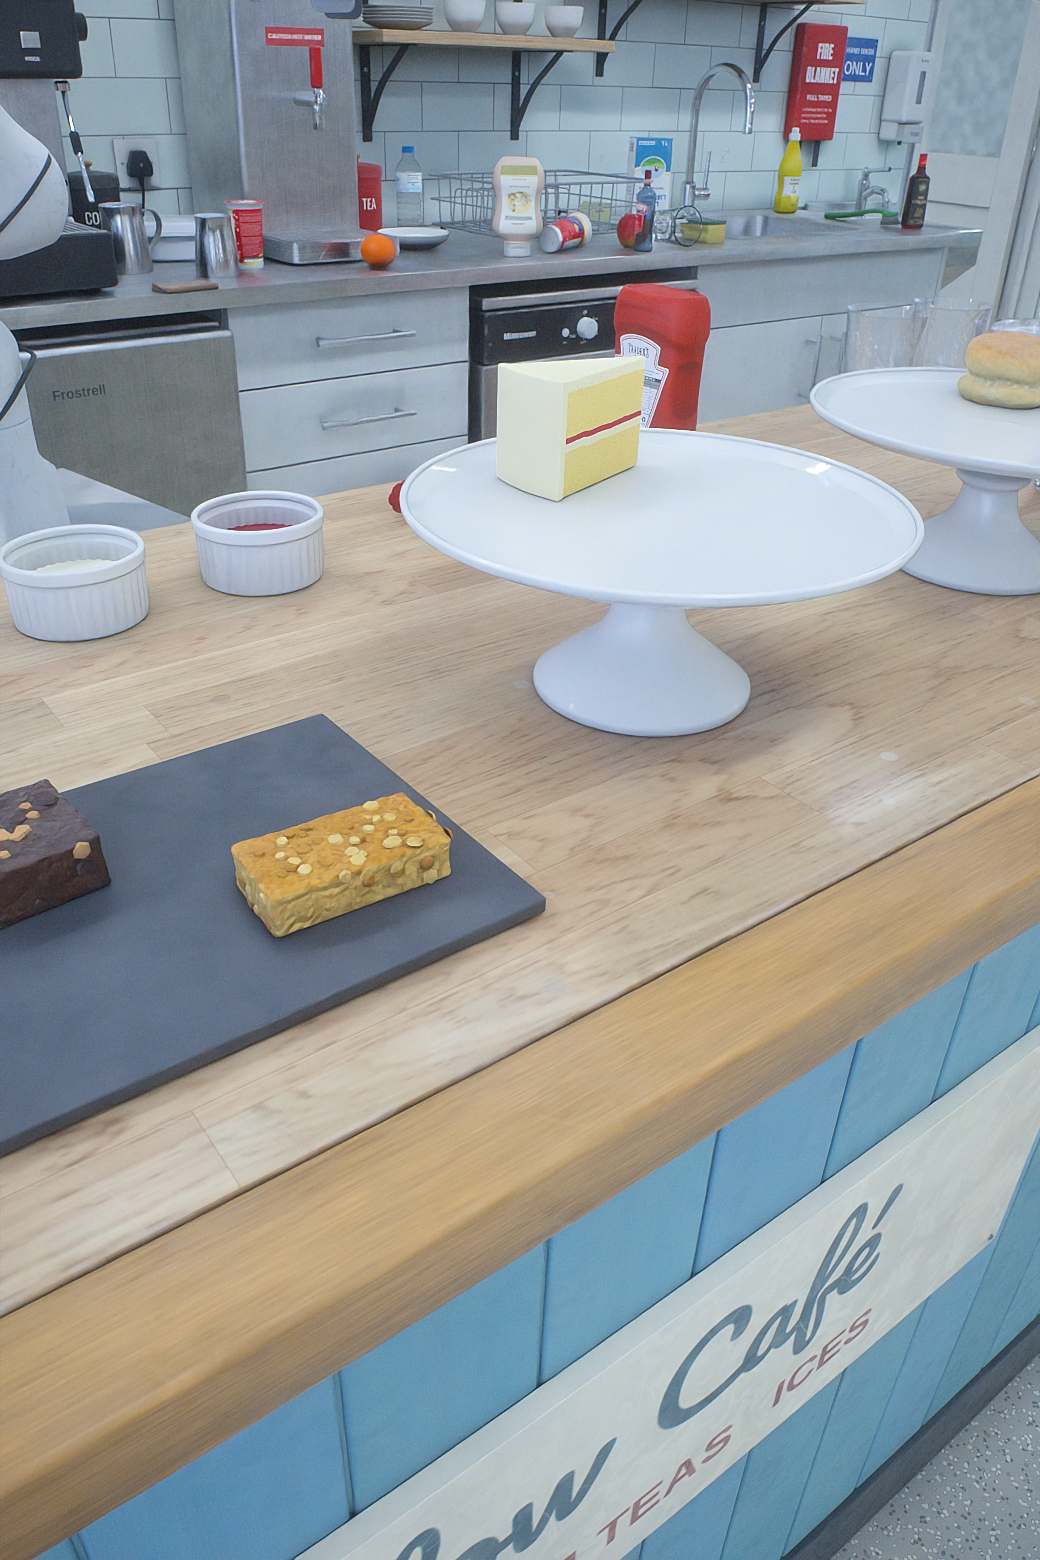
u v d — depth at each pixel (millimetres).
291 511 826
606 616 657
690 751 615
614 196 2964
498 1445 505
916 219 2935
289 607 765
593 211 2776
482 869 505
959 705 669
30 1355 318
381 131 2522
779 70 3100
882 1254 719
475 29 2360
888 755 617
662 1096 408
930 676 700
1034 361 822
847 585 521
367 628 739
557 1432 535
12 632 723
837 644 737
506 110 2677
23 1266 342
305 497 816
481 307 2190
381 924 471
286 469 2113
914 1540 1109
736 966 468
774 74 3096
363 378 2125
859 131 3376
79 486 1353
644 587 529
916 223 2941
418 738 620
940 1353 999
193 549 852
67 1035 413
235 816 536
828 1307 701
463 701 658
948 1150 705
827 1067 565
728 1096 435
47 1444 297
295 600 775
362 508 940
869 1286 733
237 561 765
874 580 533
